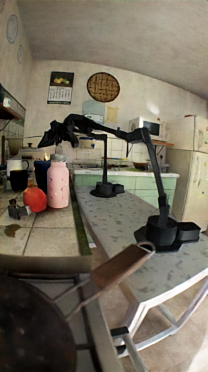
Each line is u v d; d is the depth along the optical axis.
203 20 0.562
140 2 0.579
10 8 0.466
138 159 2.115
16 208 0.349
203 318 0.651
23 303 0.133
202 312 0.709
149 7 0.615
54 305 0.139
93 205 0.925
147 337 0.604
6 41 0.667
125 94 1.882
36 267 0.243
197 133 1.509
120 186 1.230
